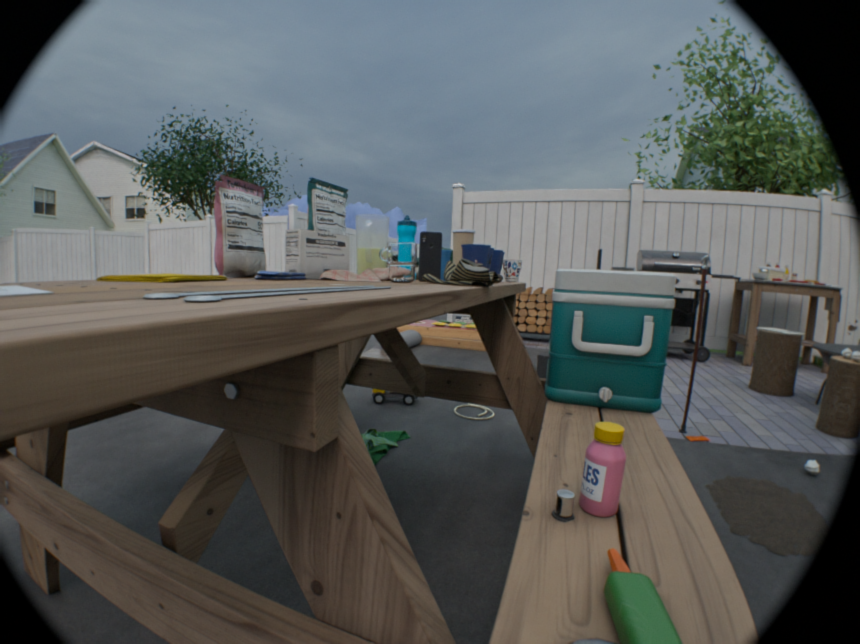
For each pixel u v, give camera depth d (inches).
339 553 15.37
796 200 149.10
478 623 33.52
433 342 168.91
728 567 16.93
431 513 50.61
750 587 34.94
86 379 6.11
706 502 52.21
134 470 56.64
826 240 144.60
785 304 156.86
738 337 152.18
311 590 16.26
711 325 170.20
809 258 150.34
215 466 25.14
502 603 15.72
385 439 70.32
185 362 7.97
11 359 5.00
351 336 14.20
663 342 38.37
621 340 39.60
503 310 56.94
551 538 20.03
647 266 154.46
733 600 14.74
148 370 7.20
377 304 15.91
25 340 5.20
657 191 171.48
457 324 171.22
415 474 60.54
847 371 70.12
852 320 144.51
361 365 68.78
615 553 17.25
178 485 53.77
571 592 16.23
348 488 14.77
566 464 28.42
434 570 40.34
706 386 114.63
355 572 15.20
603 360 40.36
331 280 38.82
